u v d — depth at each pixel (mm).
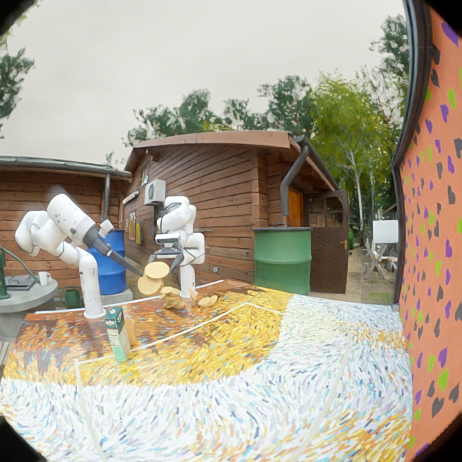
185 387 330
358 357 364
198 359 463
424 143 253
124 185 7350
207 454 128
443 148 160
